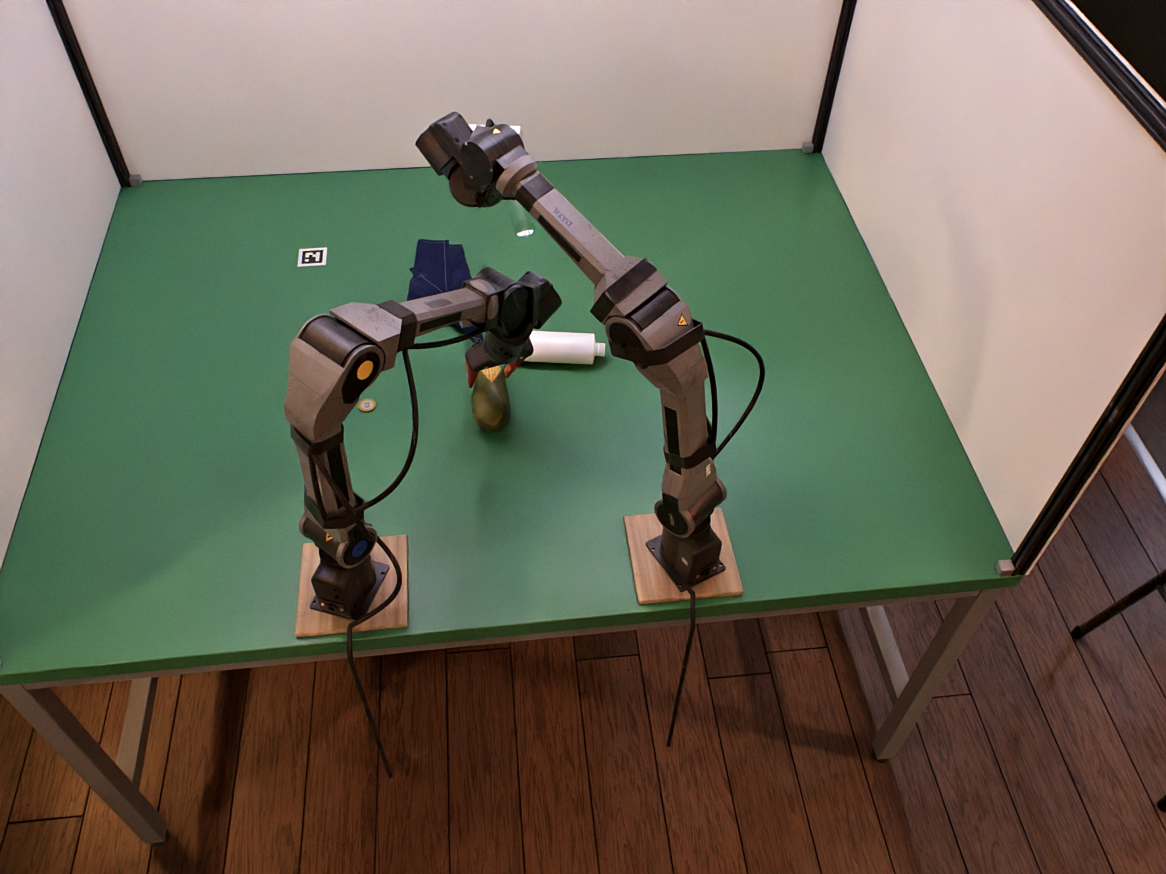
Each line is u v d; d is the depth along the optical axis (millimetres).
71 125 1745
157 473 1498
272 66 1835
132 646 1308
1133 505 2397
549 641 2113
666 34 1884
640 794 1902
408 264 1835
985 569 1425
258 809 1864
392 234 1891
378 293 1780
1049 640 2147
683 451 1225
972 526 1475
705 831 1860
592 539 1441
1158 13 2232
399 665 2067
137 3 1718
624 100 1980
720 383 1655
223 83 1848
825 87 2006
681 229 1926
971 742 1990
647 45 1897
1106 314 1187
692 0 1840
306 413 1091
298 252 1849
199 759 1924
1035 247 1327
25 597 1352
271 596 1364
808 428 1594
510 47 1865
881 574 1414
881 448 1570
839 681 2070
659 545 1421
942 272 1600
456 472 1515
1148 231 1101
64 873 1780
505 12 1812
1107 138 1159
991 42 1397
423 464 1524
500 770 1926
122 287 1772
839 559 1429
